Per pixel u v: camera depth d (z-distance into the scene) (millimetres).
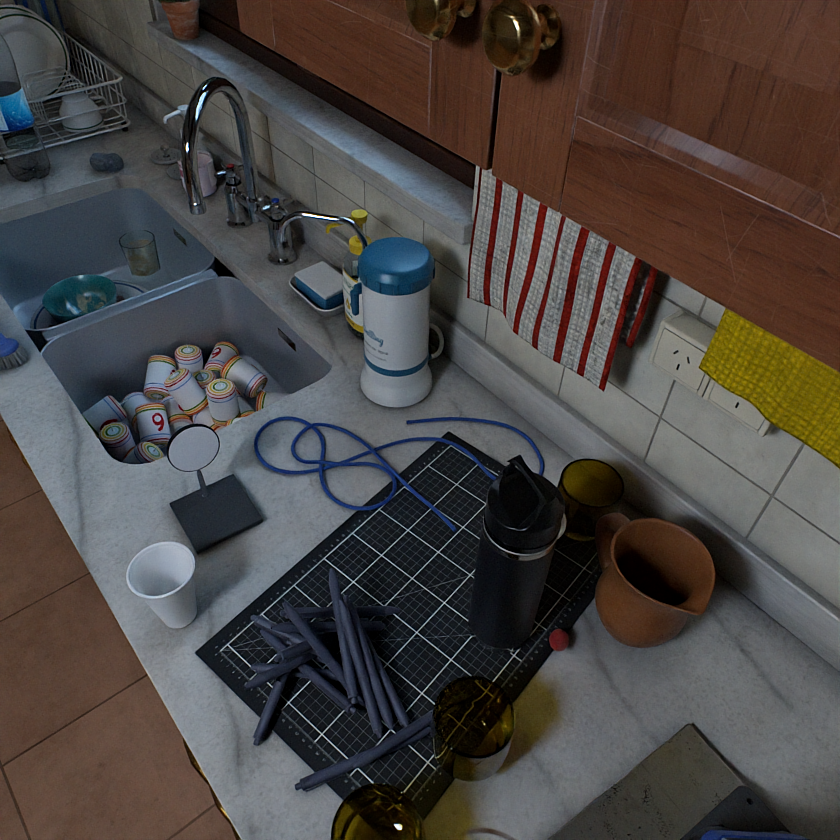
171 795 1520
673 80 315
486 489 962
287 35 532
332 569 789
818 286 300
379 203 1131
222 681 774
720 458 811
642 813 680
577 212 386
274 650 797
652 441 885
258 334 1381
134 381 1355
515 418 1060
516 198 785
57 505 931
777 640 822
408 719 737
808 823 690
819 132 277
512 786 707
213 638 805
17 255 1506
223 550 889
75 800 1509
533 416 1037
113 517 920
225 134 1470
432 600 844
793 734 748
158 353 1355
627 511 946
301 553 889
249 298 1344
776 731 750
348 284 1113
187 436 838
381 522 921
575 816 677
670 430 853
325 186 1241
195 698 760
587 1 325
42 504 2041
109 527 909
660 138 330
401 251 938
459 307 1085
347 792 697
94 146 1632
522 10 322
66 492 946
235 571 869
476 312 1056
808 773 722
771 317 323
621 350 857
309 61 525
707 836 534
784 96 279
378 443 1019
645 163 339
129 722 1624
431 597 847
